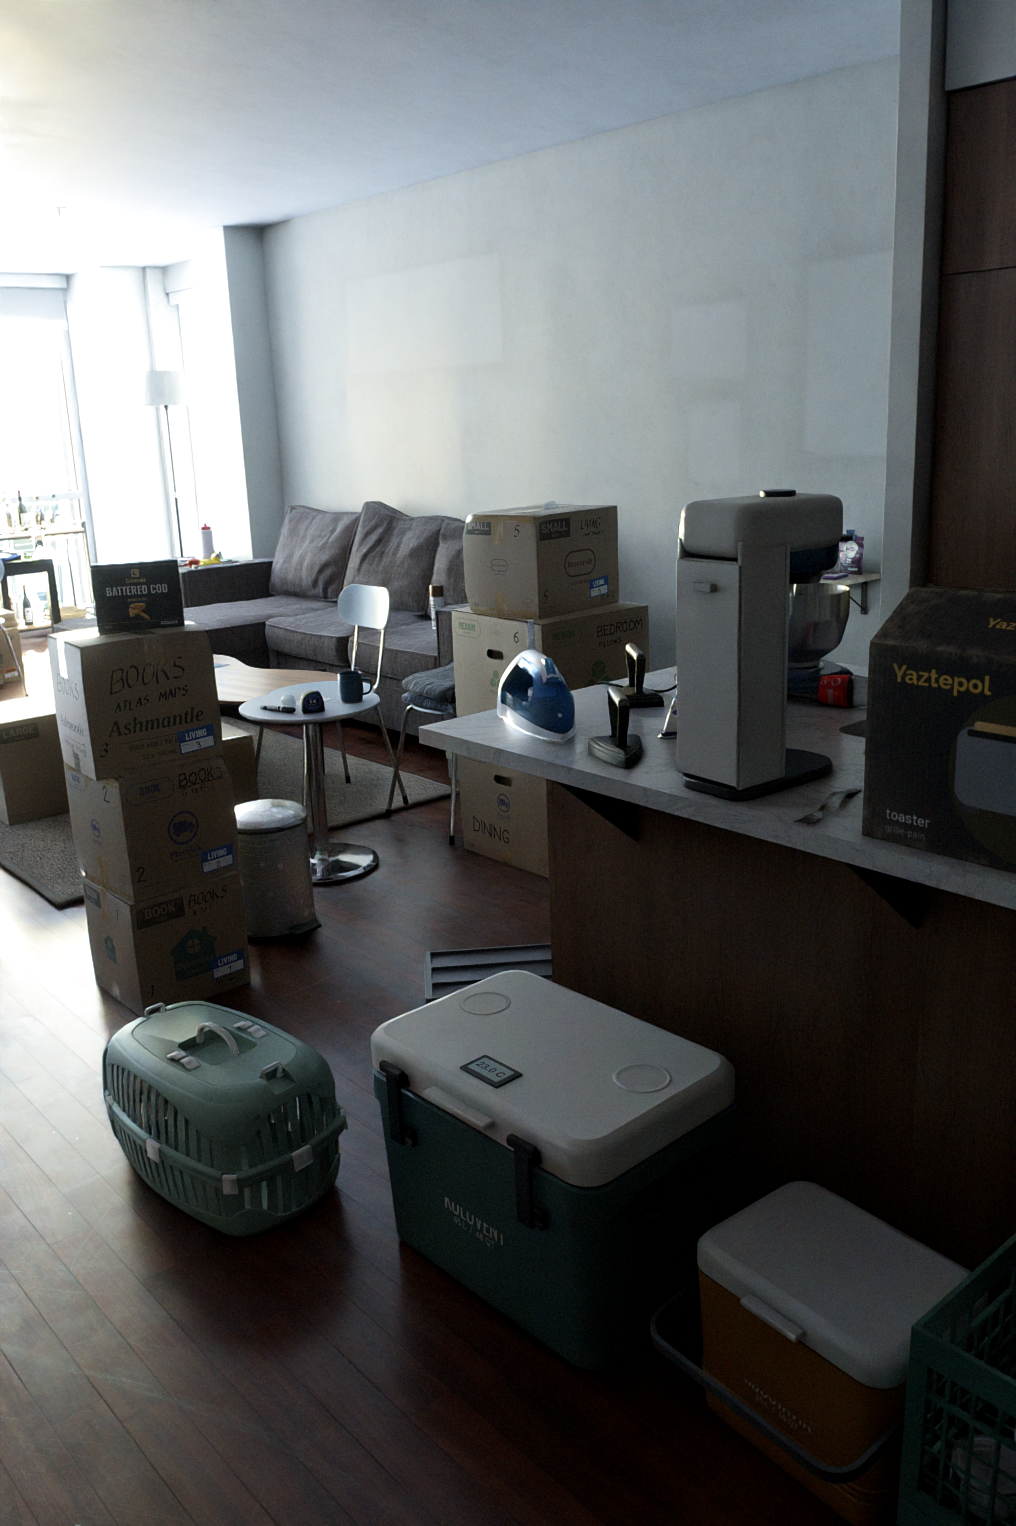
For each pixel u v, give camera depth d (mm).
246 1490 1720
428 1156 2079
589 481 5590
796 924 2021
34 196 5897
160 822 3059
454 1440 1795
